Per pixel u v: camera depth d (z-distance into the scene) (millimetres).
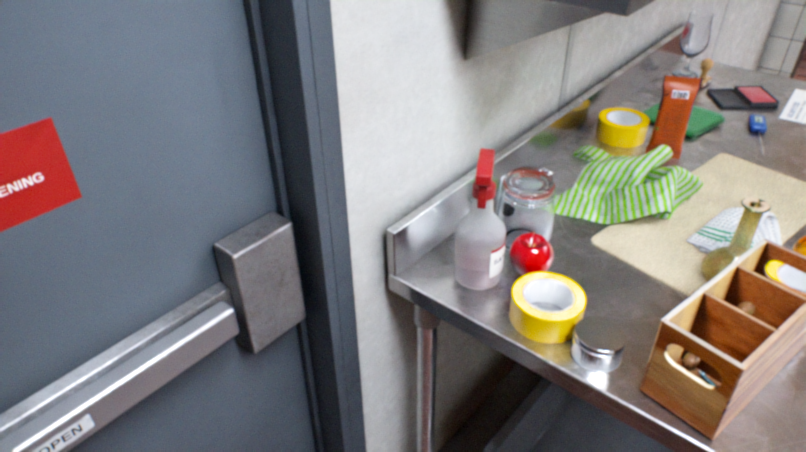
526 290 1025
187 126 788
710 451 828
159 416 942
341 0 809
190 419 997
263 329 974
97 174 720
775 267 1052
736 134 1543
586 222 1248
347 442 1260
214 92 800
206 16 751
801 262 930
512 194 1098
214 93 800
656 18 1743
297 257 973
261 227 921
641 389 901
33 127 648
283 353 1120
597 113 1583
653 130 1418
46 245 706
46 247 707
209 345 877
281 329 1008
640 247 1174
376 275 1124
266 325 975
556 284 1030
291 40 774
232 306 938
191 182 825
